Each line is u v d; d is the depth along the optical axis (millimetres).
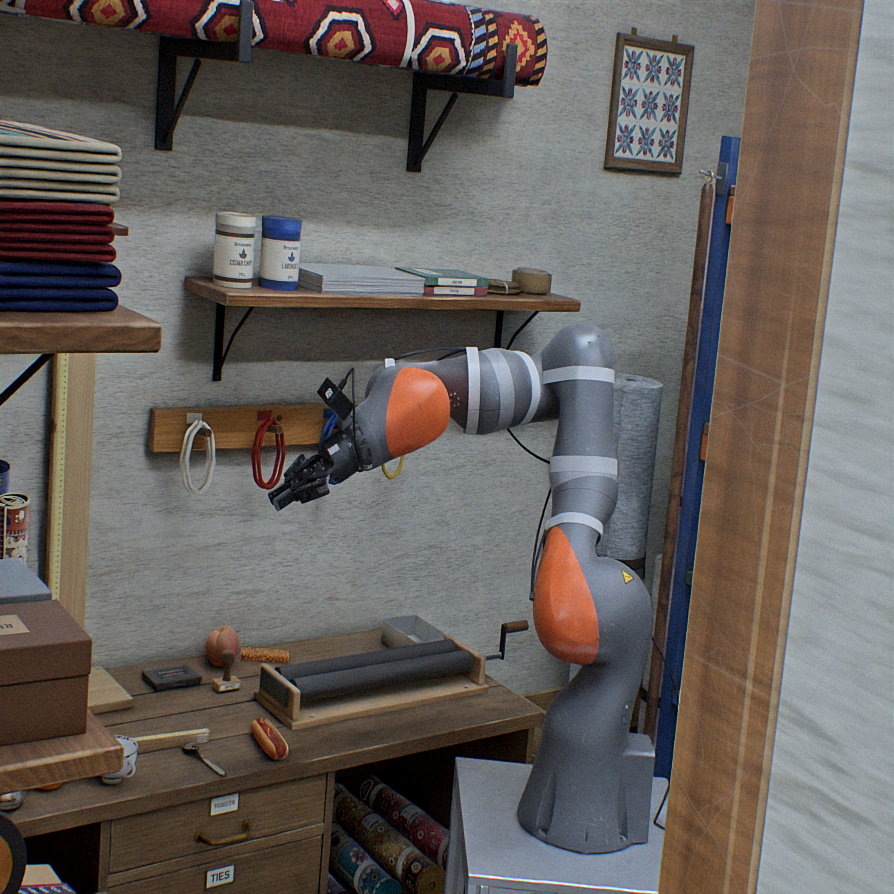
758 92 243
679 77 4021
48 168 1361
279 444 3373
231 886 2878
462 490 3811
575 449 2764
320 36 2933
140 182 3109
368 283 3268
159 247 3162
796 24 236
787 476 240
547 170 3799
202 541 3356
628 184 3985
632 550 3840
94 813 2646
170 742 2906
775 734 244
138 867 2741
